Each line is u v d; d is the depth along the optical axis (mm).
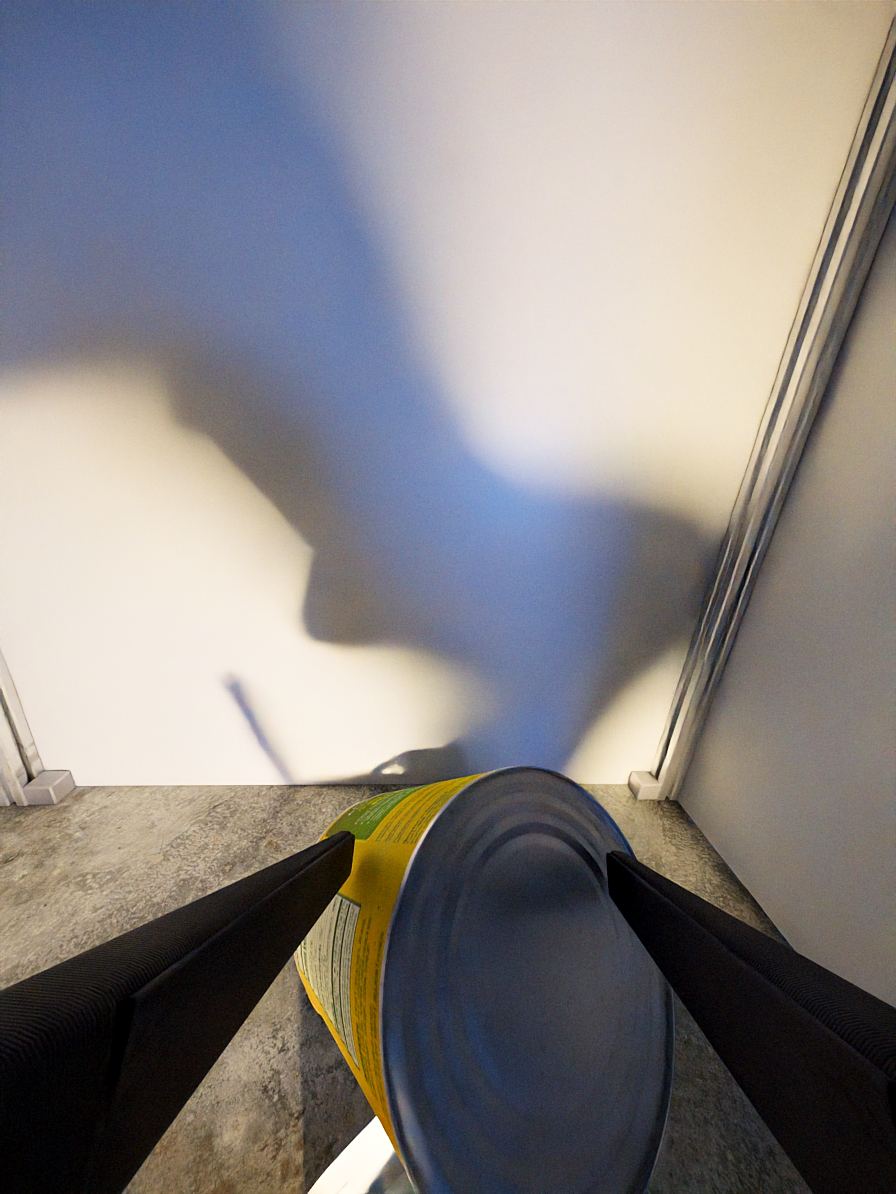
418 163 302
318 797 484
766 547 406
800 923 358
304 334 334
